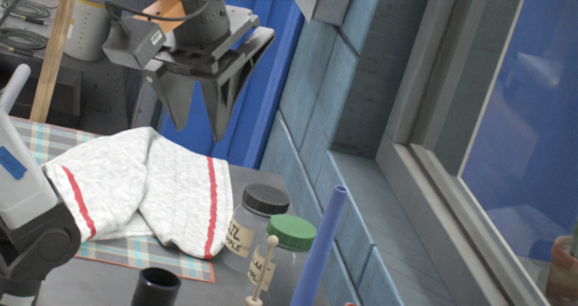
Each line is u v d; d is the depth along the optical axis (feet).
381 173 5.114
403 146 5.070
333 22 5.386
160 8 3.632
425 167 4.815
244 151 9.903
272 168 6.111
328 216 3.918
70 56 13.644
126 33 3.543
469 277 3.988
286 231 4.430
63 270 4.392
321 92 5.519
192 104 9.724
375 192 4.879
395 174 4.948
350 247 4.602
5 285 3.790
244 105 9.762
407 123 5.054
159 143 5.807
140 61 3.510
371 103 5.169
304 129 5.669
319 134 5.394
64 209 3.739
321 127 5.386
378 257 4.273
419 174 4.783
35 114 5.675
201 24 3.694
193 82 3.966
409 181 4.767
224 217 5.186
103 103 12.458
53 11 15.183
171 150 5.765
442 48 4.924
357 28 5.166
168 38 3.819
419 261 4.323
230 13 3.846
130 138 5.606
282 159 5.952
